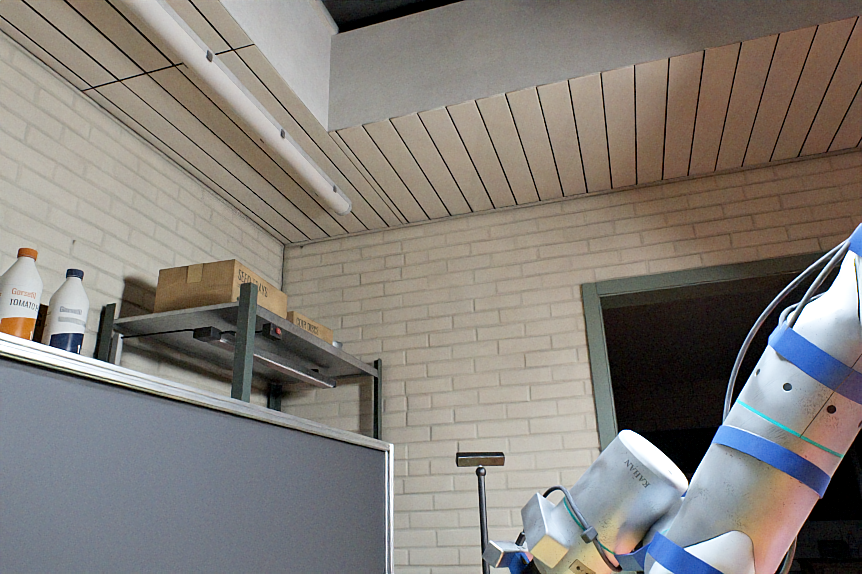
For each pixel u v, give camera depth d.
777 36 1.767
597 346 2.356
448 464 2.389
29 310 1.385
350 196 2.554
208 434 1.015
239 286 1.849
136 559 0.838
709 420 6.125
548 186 2.524
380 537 1.611
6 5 1.583
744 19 1.803
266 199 2.557
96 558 0.778
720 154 2.337
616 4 1.954
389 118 2.081
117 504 0.820
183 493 0.941
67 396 0.769
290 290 2.874
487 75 2.013
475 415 2.420
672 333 4.621
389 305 2.693
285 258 2.946
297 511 1.243
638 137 2.216
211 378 2.312
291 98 1.958
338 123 2.134
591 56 1.918
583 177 2.467
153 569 0.864
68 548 0.742
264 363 2.112
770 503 0.585
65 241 1.768
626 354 5.178
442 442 2.427
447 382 2.499
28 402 0.718
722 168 2.432
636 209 2.503
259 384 2.611
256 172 2.361
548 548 0.736
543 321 2.463
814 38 1.779
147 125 2.067
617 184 2.527
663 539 0.648
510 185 2.509
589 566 0.737
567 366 2.378
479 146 2.240
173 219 2.228
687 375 6.032
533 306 2.498
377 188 2.499
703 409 6.174
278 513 1.178
